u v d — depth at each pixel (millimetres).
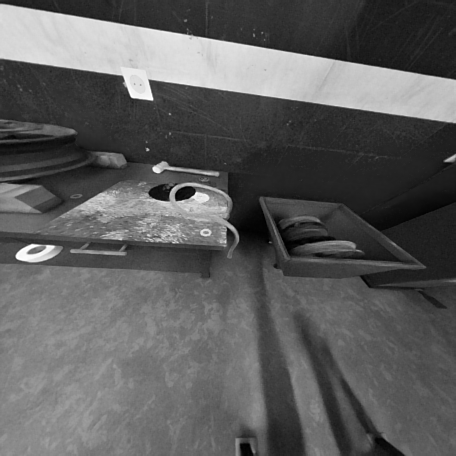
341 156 630
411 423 529
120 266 749
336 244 640
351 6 313
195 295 821
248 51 374
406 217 1039
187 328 692
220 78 421
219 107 484
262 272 994
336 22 332
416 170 681
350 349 692
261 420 500
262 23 336
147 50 378
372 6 313
